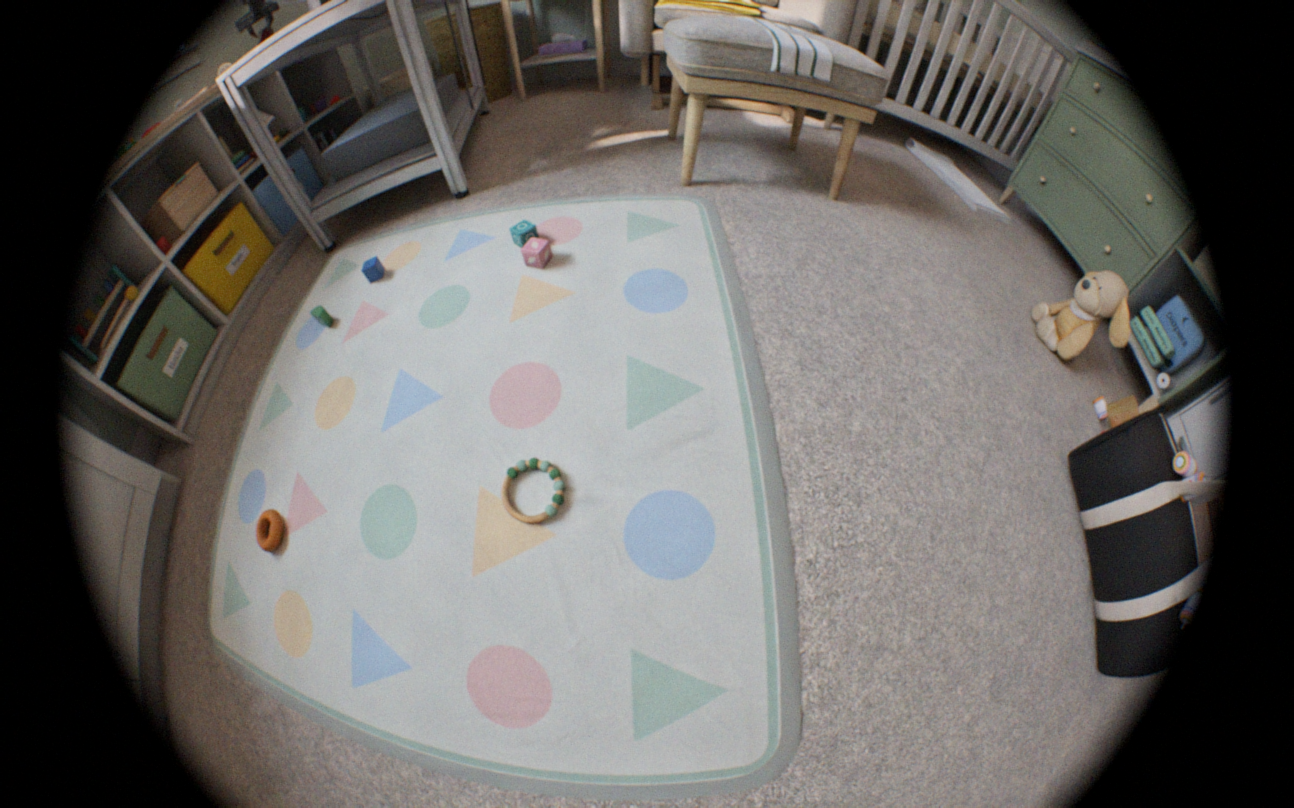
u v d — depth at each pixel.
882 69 0.409
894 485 0.413
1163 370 0.372
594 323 0.525
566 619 0.342
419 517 0.389
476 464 0.424
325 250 0.684
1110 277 0.326
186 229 0.338
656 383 0.477
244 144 0.520
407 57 0.390
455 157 0.648
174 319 0.353
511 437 0.442
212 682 0.206
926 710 0.263
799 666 0.315
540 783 0.245
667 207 0.675
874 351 0.517
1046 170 0.638
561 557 0.375
